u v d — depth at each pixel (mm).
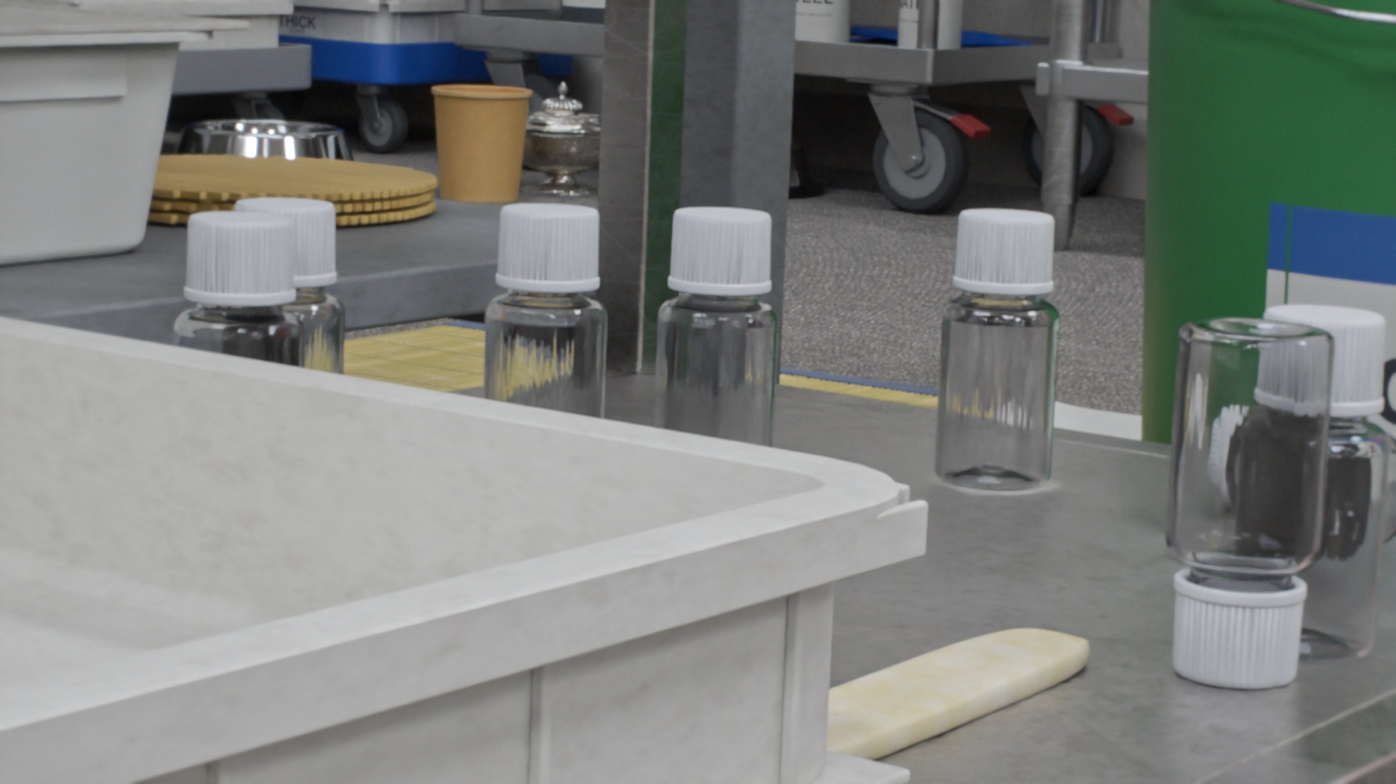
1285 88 1213
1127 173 3903
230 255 919
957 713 732
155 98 1345
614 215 1237
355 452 730
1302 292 1219
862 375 2404
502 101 3519
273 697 484
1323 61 1198
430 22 4119
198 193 1459
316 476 738
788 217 3515
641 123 1224
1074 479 1052
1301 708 765
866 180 3992
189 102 4610
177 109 4586
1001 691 750
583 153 3650
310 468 739
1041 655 777
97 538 787
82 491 788
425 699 515
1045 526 972
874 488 635
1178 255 1285
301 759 511
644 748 591
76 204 1323
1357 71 1189
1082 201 3830
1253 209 1234
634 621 561
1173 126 1285
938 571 902
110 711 456
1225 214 1249
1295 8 1204
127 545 781
